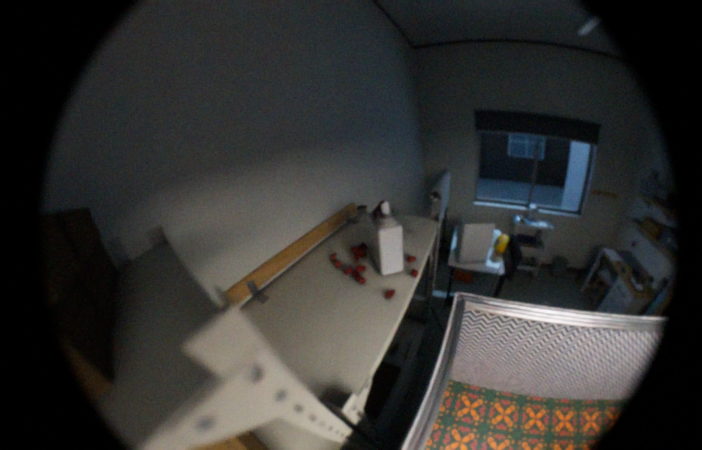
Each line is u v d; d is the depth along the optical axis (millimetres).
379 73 1155
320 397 293
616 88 720
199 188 407
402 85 1576
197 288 171
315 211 824
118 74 150
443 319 1930
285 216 685
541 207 1996
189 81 306
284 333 442
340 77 814
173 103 293
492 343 537
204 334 79
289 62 552
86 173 157
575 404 369
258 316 498
